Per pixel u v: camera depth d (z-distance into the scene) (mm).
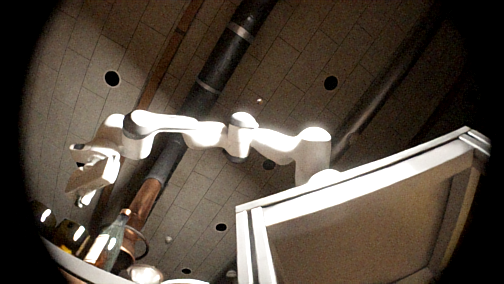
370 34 2082
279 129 2405
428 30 1872
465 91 2457
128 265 875
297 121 2388
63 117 2094
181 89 2126
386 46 2145
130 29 1854
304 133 658
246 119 820
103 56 1916
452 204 338
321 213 272
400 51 2178
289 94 2256
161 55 1979
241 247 250
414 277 436
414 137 2624
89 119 2138
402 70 2009
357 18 2010
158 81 2000
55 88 1965
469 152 264
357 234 354
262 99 2249
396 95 2381
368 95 2226
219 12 1886
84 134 2196
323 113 2380
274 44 2045
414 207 346
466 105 2545
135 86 2067
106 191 2423
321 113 2378
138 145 627
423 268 446
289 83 2209
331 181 306
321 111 2369
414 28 2088
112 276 307
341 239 354
